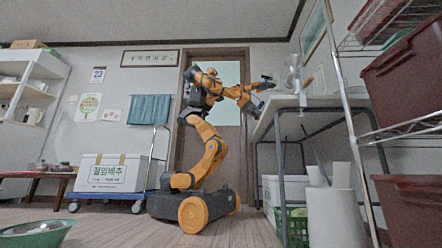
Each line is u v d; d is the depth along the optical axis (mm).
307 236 769
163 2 1921
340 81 587
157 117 2078
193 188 1327
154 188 1823
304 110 889
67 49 2550
